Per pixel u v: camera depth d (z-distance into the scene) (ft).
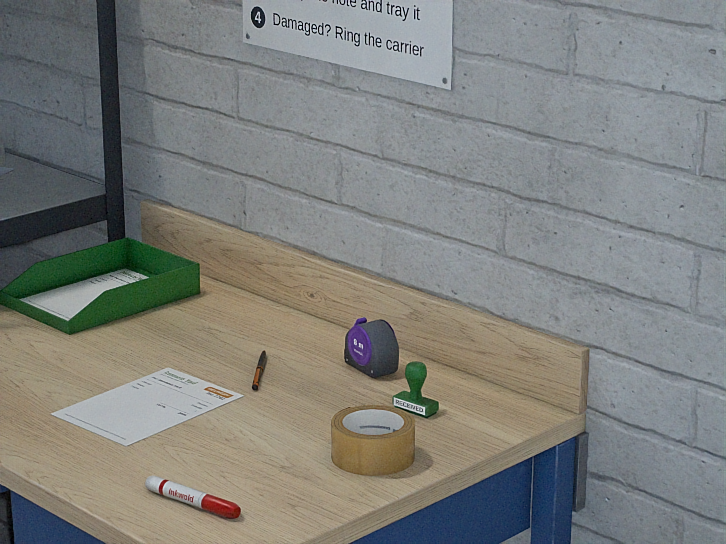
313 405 7.609
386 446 6.929
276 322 8.546
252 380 7.868
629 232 7.161
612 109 7.074
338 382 7.849
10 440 7.266
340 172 8.325
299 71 8.364
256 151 8.732
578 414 7.529
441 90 7.727
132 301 8.616
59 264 8.971
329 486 6.873
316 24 8.185
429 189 7.926
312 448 7.200
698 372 7.077
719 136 6.734
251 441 7.262
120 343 8.283
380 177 8.137
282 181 8.644
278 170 8.646
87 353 8.165
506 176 7.572
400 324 8.189
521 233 7.588
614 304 7.308
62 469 7.010
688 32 6.723
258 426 7.402
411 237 8.083
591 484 7.642
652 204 7.042
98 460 7.089
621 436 7.453
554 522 7.589
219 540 6.455
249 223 8.906
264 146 8.679
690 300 7.020
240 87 8.704
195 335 8.382
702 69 6.718
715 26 6.630
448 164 7.804
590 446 7.594
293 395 7.711
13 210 9.156
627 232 7.168
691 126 6.817
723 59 6.639
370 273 8.342
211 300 8.833
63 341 8.305
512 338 7.693
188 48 8.924
